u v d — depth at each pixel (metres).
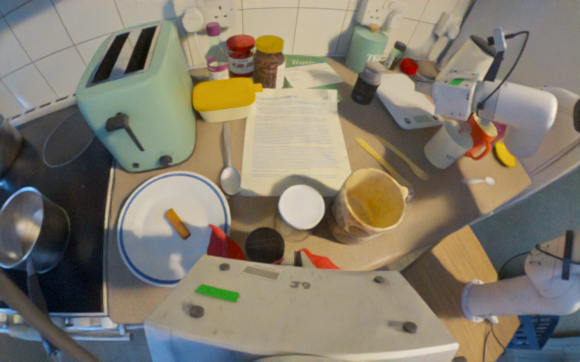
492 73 0.250
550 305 0.201
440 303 0.433
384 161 0.432
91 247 0.311
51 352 0.148
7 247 0.247
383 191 0.319
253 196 0.382
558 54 0.280
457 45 0.617
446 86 0.299
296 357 0.056
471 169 0.441
